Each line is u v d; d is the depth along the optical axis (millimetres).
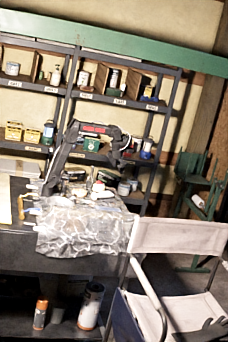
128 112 4042
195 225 2156
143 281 1870
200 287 3619
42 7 3520
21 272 3247
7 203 2163
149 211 4478
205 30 3933
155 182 4374
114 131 2383
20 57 3626
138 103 3551
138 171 4224
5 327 2290
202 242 2212
